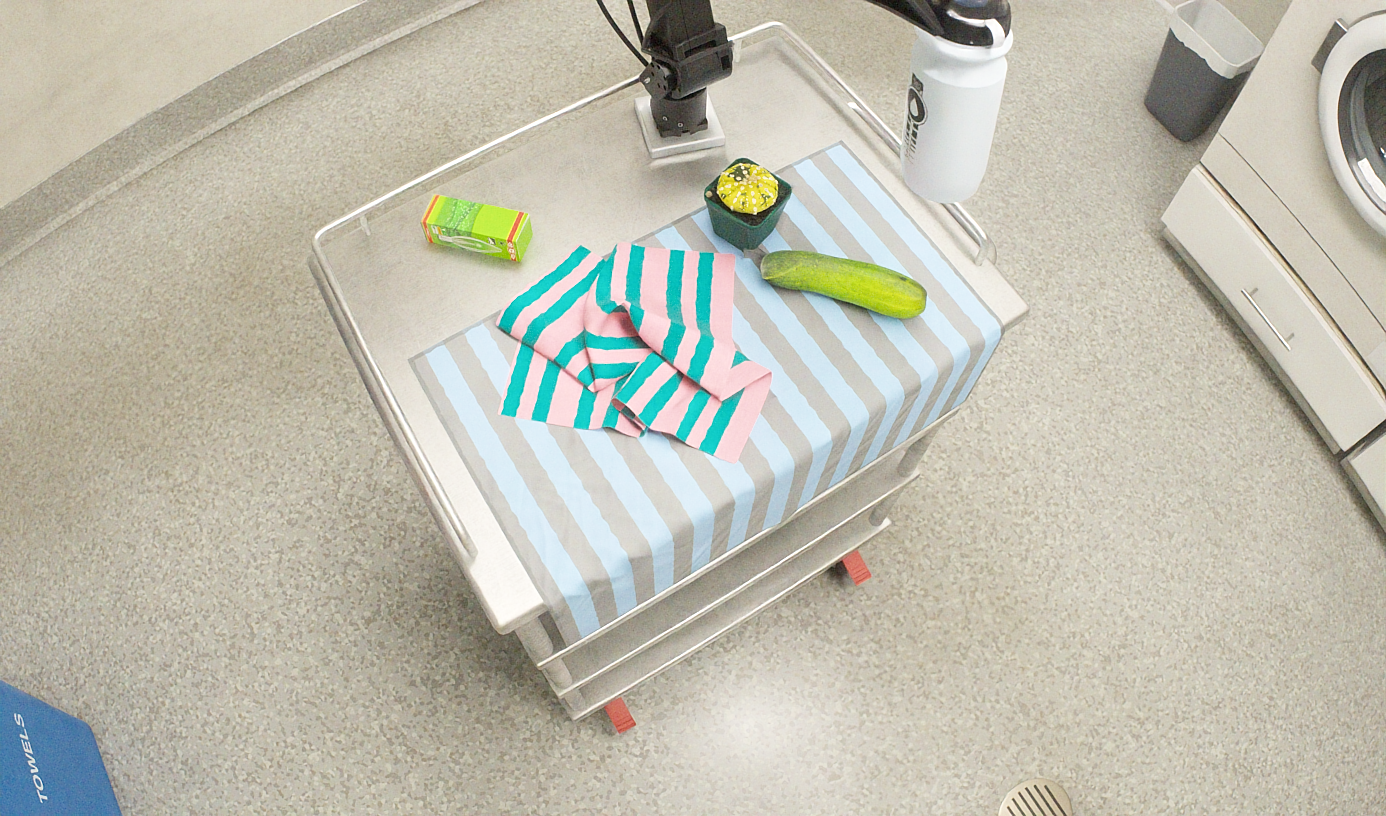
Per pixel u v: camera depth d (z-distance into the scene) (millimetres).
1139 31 2417
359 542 1751
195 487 1791
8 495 1768
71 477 1792
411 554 1744
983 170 743
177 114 2113
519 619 840
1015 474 1821
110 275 2020
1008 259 2043
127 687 1602
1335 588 1696
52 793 1252
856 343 959
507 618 837
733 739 1603
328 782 1549
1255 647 1650
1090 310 1989
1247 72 1999
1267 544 1747
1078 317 1981
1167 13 2467
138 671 1618
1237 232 1762
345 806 1531
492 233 970
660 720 1618
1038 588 1719
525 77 2264
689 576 1113
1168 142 2224
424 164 2144
